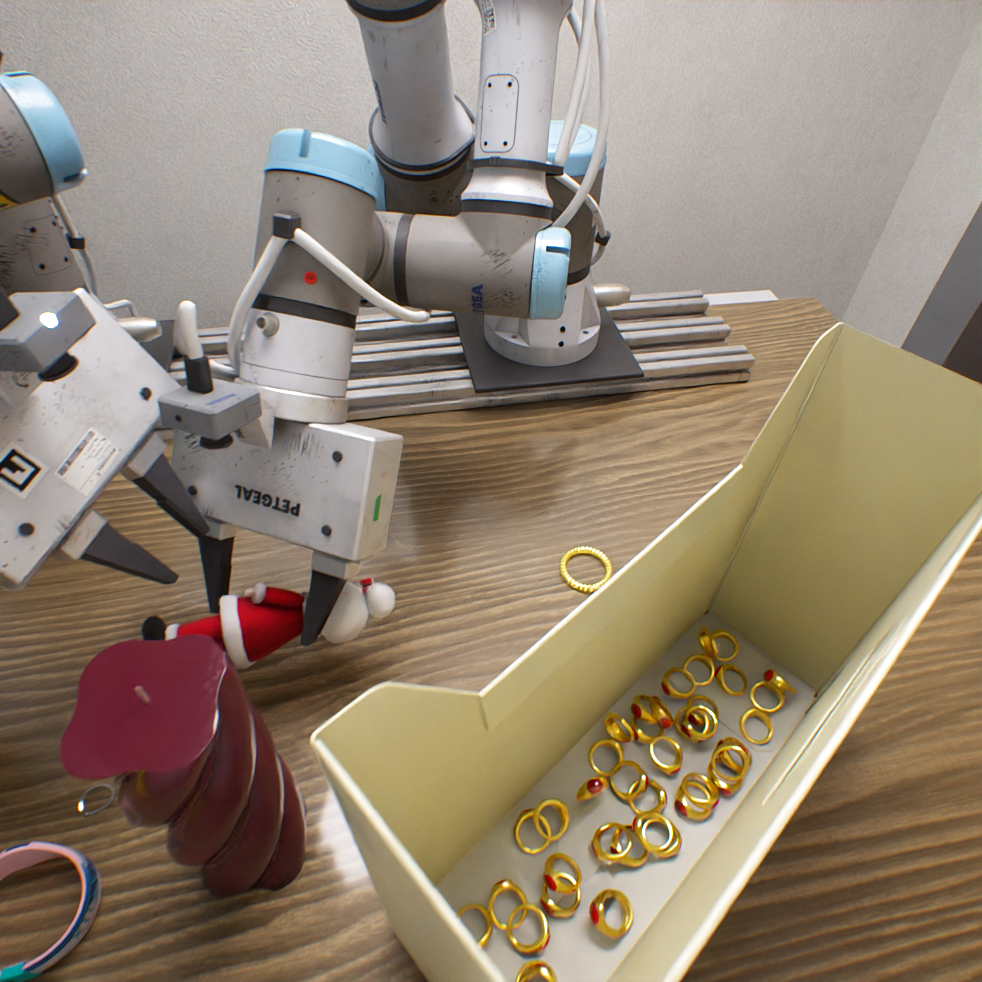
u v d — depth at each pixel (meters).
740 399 0.709
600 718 0.450
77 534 0.326
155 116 0.809
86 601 0.507
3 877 0.367
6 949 0.350
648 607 0.368
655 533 0.572
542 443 0.650
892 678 0.479
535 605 0.517
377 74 0.483
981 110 0.896
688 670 0.478
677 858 0.391
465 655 0.484
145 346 0.685
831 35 0.869
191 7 0.738
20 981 0.340
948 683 0.477
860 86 0.923
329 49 0.789
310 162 0.340
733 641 0.485
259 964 0.349
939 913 0.374
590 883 0.380
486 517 0.580
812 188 1.024
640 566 0.305
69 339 0.264
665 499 0.601
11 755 0.422
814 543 0.408
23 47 0.738
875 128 0.971
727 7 0.826
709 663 0.473
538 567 0.543
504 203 0.410
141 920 0.361
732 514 0.392
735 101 0.910
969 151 0.922
